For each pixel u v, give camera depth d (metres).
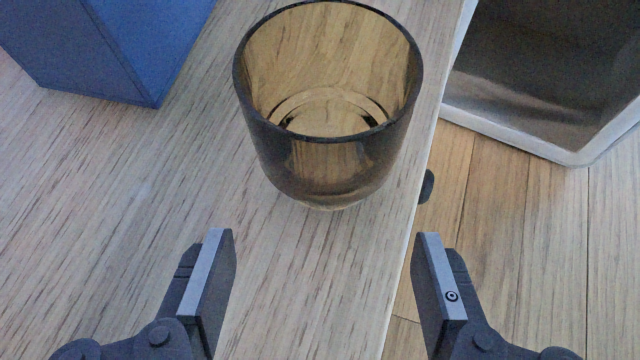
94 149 0.247
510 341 0.750
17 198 0.231
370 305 0.203
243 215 0.226
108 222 0.224
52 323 0.199
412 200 0.231
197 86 0.271
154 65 0.246
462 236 0.849
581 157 0.868
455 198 0.891
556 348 0.095
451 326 0.104
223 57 0.284
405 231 0.222
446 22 0.301
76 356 0.089
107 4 0.197
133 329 0.197
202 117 0.259
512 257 0.827
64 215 0.226
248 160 0.243
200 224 0.224
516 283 0.802
